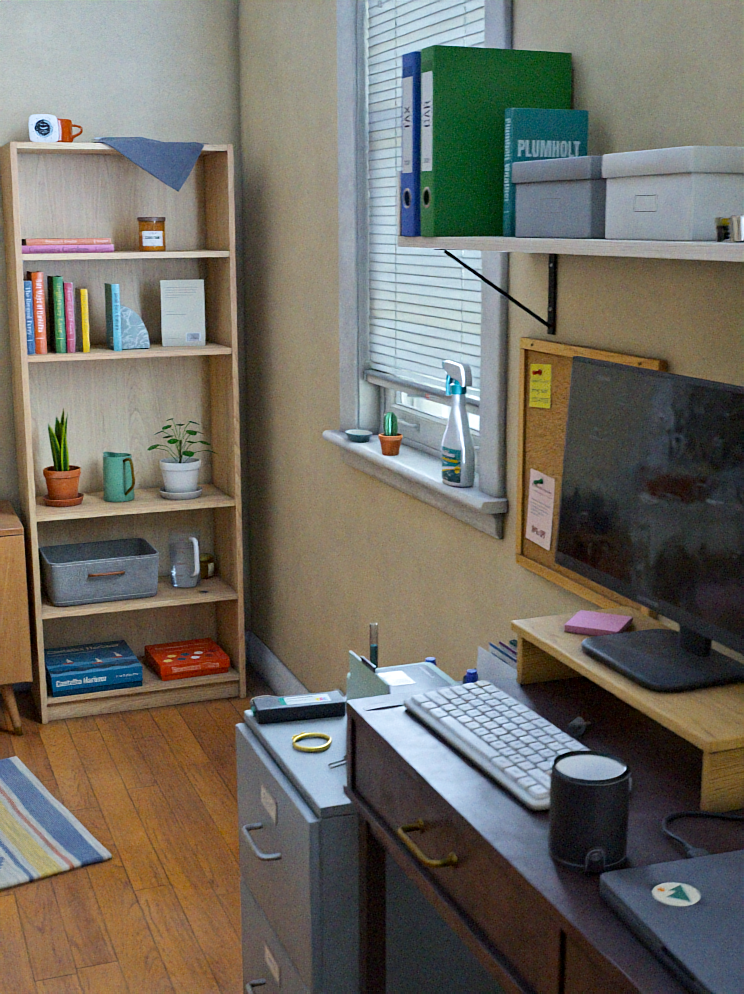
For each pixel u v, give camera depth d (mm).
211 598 3938
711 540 1516
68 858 2979
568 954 1245
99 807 3271
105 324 3953
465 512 2619
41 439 3950
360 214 3114
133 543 4096
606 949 1177
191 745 3663
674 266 1906
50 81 3798
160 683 3942
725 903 1210
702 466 1532
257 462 4119
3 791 3346
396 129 2913
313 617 3689
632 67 1967
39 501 3899
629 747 1635
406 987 1955
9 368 3912
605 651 1679
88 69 3829
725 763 1438
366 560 3242
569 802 1311
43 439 3952
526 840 1389
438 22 2658
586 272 2142
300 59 3432
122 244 3926
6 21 3725
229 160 3702
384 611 3149
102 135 3880
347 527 3357
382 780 1701
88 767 3514
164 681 3959
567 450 1829
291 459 3773
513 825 1424
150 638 4191
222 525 4080
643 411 1648
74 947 2631
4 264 3850
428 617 2892
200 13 3913
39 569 4022
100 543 4055
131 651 4035
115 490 3875
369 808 1752
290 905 1973
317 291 3442
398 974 1945
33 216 3819
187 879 2909
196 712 3911
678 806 1468
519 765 1536
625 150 2004
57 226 3849
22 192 3796
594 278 2120
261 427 4046
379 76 2987
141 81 3890
